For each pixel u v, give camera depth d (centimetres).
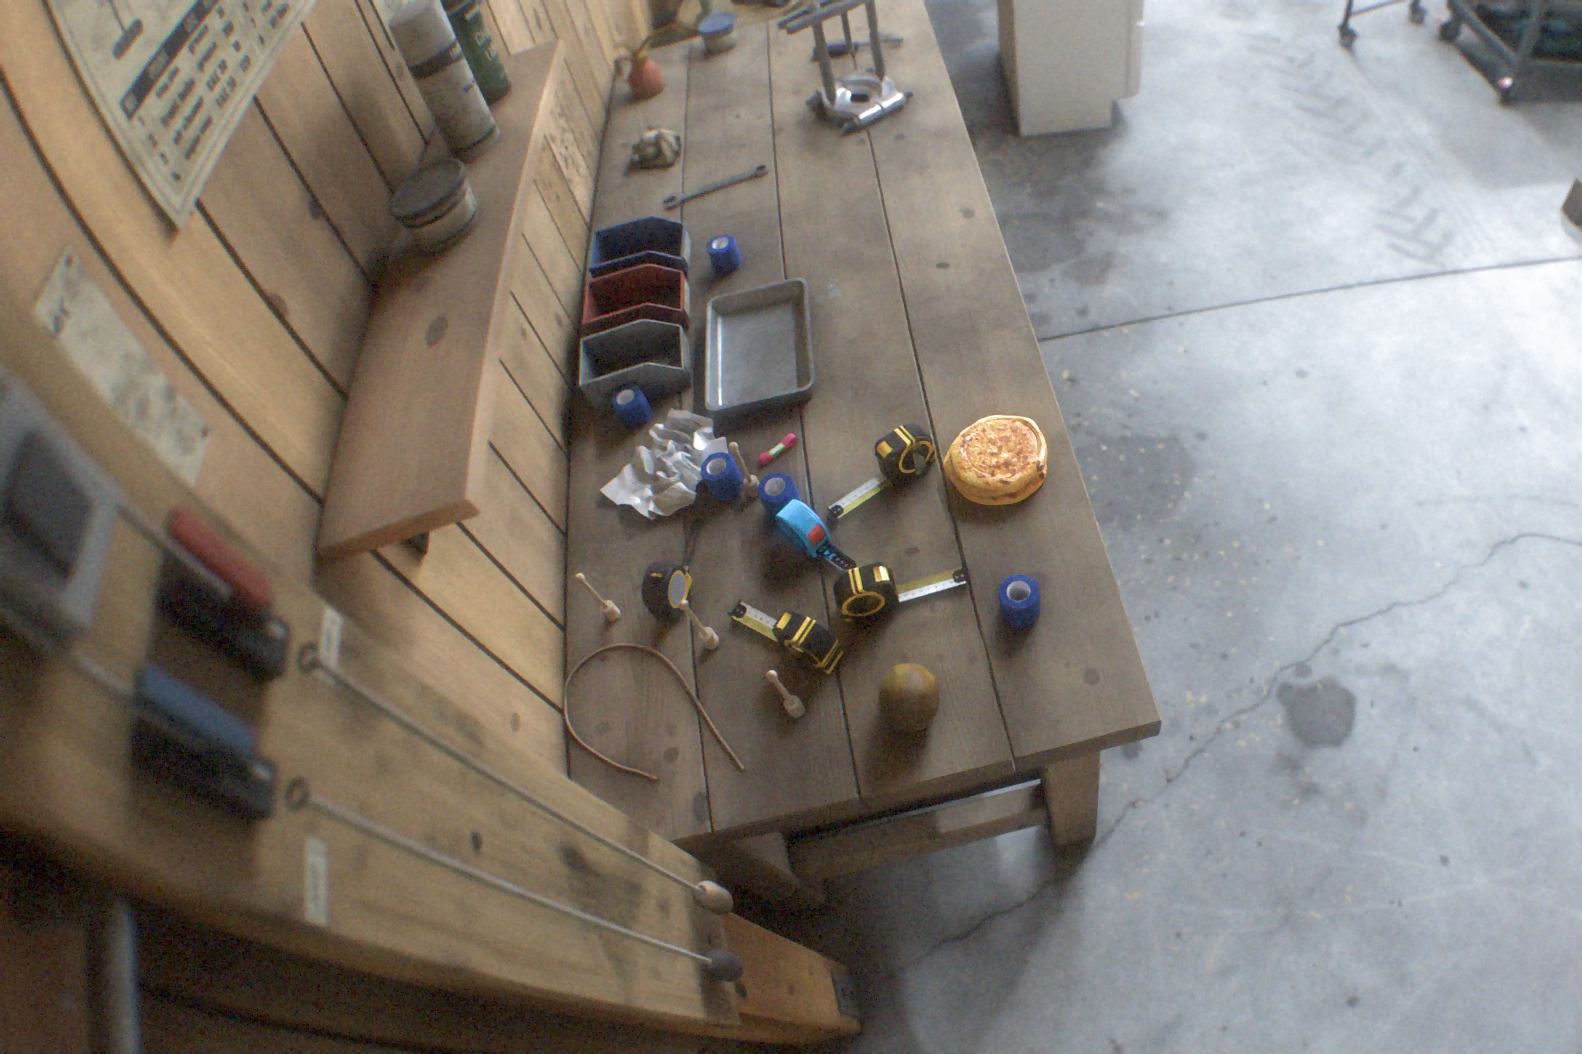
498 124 91.1
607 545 121.6
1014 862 188.1
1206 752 199.9
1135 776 197.2
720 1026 97.0
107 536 24.2
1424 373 251.5
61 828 21.3
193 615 31.9
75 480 21.8
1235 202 283.3
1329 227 279.2
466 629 89.5
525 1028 79.0
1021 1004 174.8
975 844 189.6
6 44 19.1
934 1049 170.2
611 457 128.6
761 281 145.5
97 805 23.7
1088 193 283.6
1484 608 217.4
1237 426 240.5
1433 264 273.3
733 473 122.2
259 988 44.5
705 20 179.2
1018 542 122.8
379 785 47.3
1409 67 330.1
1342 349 254.5
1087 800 163.6
